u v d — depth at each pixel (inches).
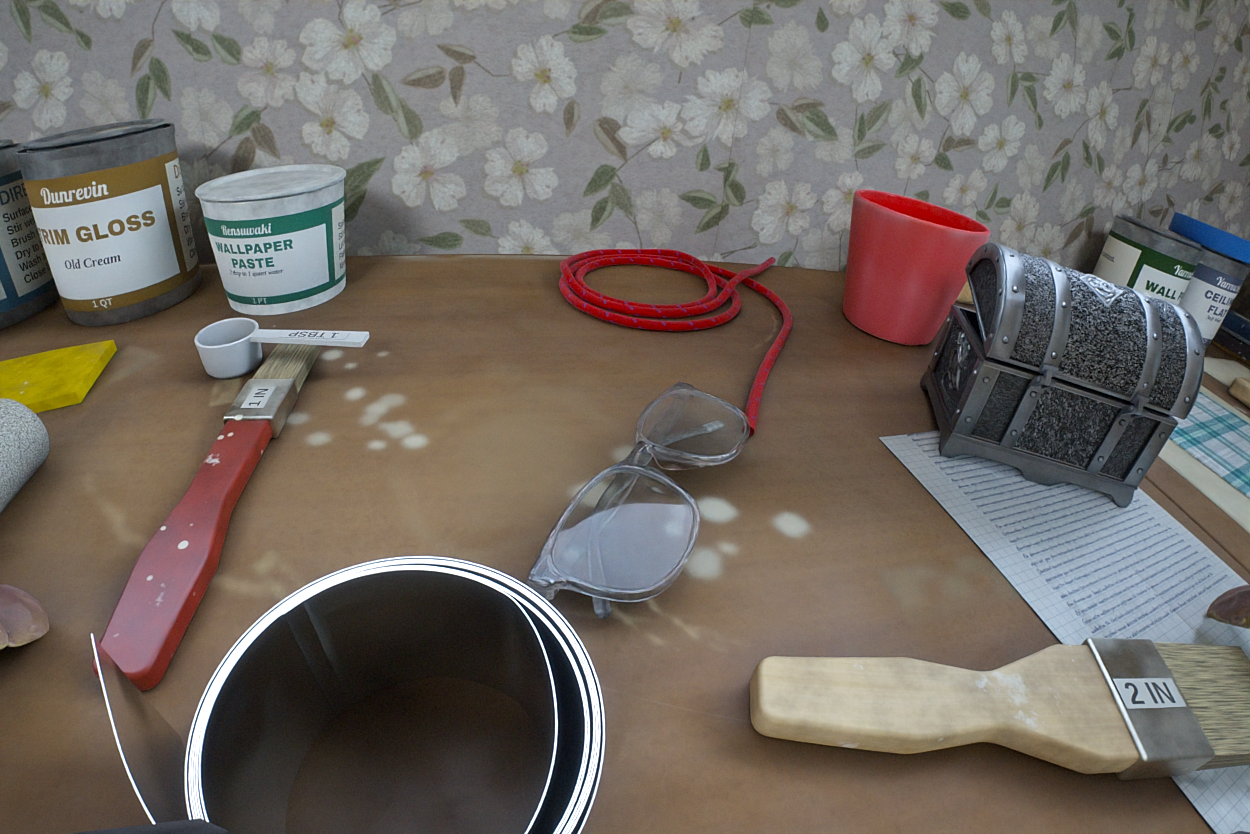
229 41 13.84
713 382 12.66
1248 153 22.10
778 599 7.75
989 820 5.07
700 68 17.28
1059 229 23.19
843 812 5.24
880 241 14.32
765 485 9.85
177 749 4.55
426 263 17.23
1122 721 5.46
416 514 8.40
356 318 13.66
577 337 13.80
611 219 19.91
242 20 13.60
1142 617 7.58
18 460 6.90
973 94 18.90
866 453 10.97
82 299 11.74
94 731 4.70
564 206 19.33
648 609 7.44
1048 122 19.92
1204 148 21.58
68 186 10.17
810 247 21.85
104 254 11.42
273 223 12.14
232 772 3.71
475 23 15.30
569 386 11.90
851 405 12.50
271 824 4.16
